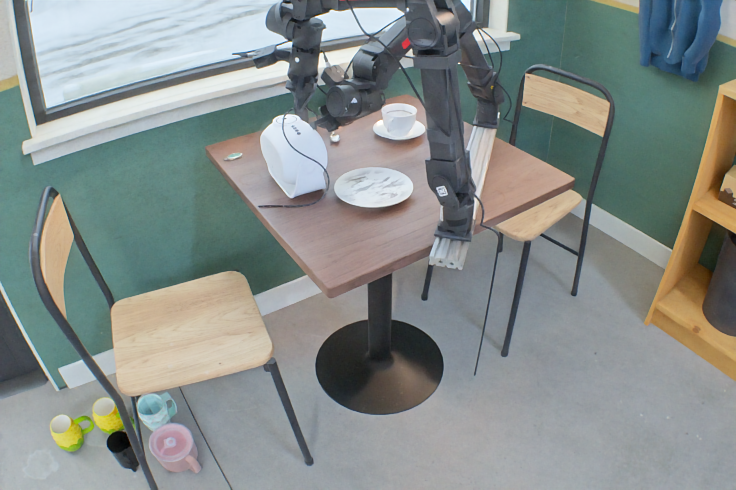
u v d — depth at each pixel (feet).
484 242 7.316
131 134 4.207
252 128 4.928
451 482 4.126
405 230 3.314
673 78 5.794
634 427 4.471
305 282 6.169
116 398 3.032
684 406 4.600
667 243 6.573
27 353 4.702
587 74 6.968
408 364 5.323
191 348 3.587
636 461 4.111
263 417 4.735
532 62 6.927
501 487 4.048
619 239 7.277
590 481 3.997
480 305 6.194
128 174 4.343
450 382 5.171
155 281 4.973
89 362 2.809
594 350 5.459
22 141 3.581
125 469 4.001
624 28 6.179
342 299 6.294
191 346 3.604
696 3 4.908
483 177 3.777
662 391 4.827
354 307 6.173
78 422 4.092
